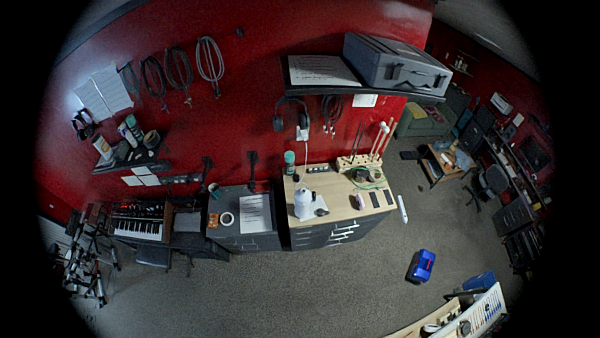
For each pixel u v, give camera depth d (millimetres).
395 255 1603
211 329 1116
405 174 2245
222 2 441
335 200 1110
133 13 331
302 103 812
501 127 1597
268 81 769
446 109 2423
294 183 1186
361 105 932
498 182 1268
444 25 1594
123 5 279
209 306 1278
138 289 1206
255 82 762
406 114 2196
